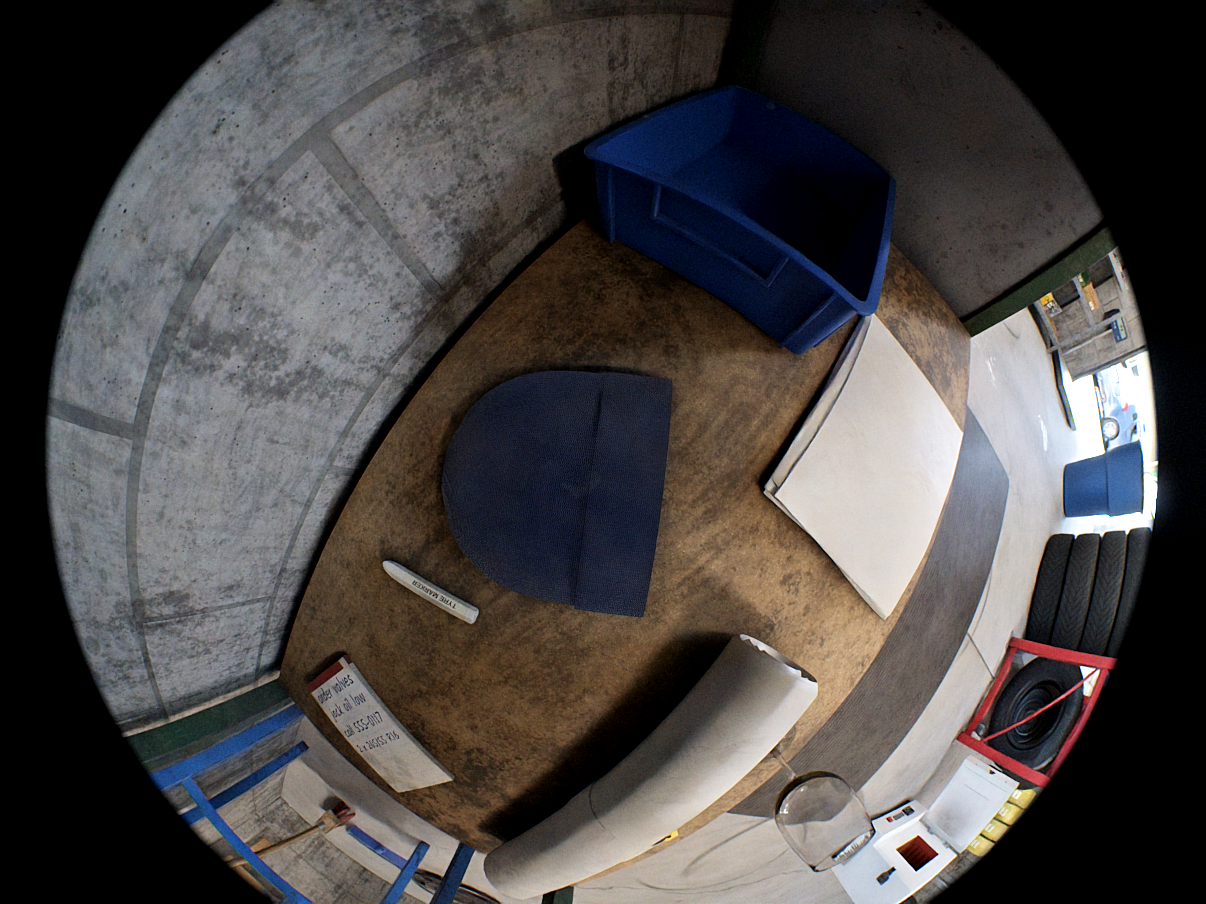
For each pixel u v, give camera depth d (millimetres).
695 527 282
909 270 324
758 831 347
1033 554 389
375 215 159
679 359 304
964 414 287
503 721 256
